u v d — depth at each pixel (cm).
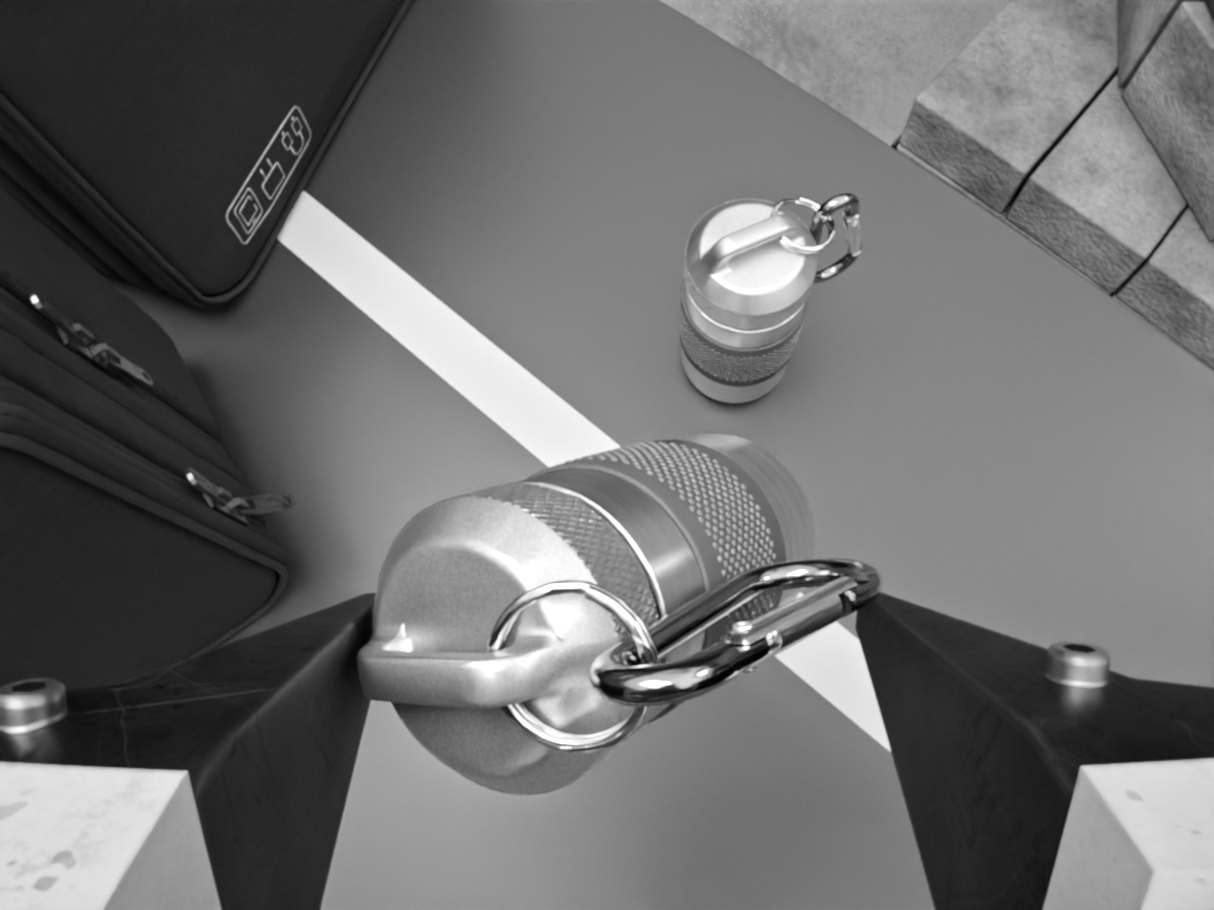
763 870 28.2
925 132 77.6
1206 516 30.7
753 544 13.7
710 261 25.4
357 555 32.2
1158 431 31.7
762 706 29.8
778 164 36.0
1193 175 68.9
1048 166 72.6
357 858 29.1
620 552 11.0
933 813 9.7
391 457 33.2
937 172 80.4
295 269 35.9
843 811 28.6
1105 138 73.1
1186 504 30.9
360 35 36.2
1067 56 75.9
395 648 11.2
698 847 28.6
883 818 28.5
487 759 10.8
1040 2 77.8
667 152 36.4
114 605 23.8
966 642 10.2
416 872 28.8
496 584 10.4
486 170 36.7
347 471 33.1
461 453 33.1
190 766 7.1
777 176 35.8
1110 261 72.8
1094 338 33.0
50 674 24.8
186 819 6.6
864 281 34.2
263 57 30.9
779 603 14.8
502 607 10.4
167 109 27.4
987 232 34.5
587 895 28.3
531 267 35.2
